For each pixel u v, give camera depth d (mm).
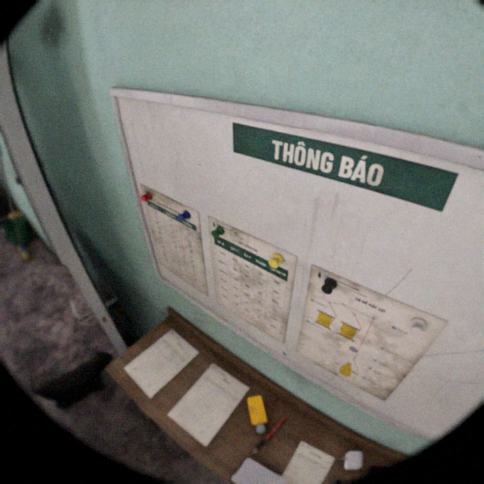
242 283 585
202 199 532
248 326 664
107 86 579
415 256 322
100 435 1257
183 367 834
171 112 470
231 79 379
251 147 398
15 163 1840
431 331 352
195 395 756
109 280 1431
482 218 257
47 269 2382
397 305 369
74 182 1034
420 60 239
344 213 356
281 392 741
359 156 309
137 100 514
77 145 843
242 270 561
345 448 630
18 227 2539
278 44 315
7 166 2233
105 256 1240
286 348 605
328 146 326
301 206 393
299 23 289
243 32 334
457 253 288
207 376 810
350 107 301
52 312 1975
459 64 221
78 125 770
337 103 308
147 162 594
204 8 349
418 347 378
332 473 570
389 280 360
